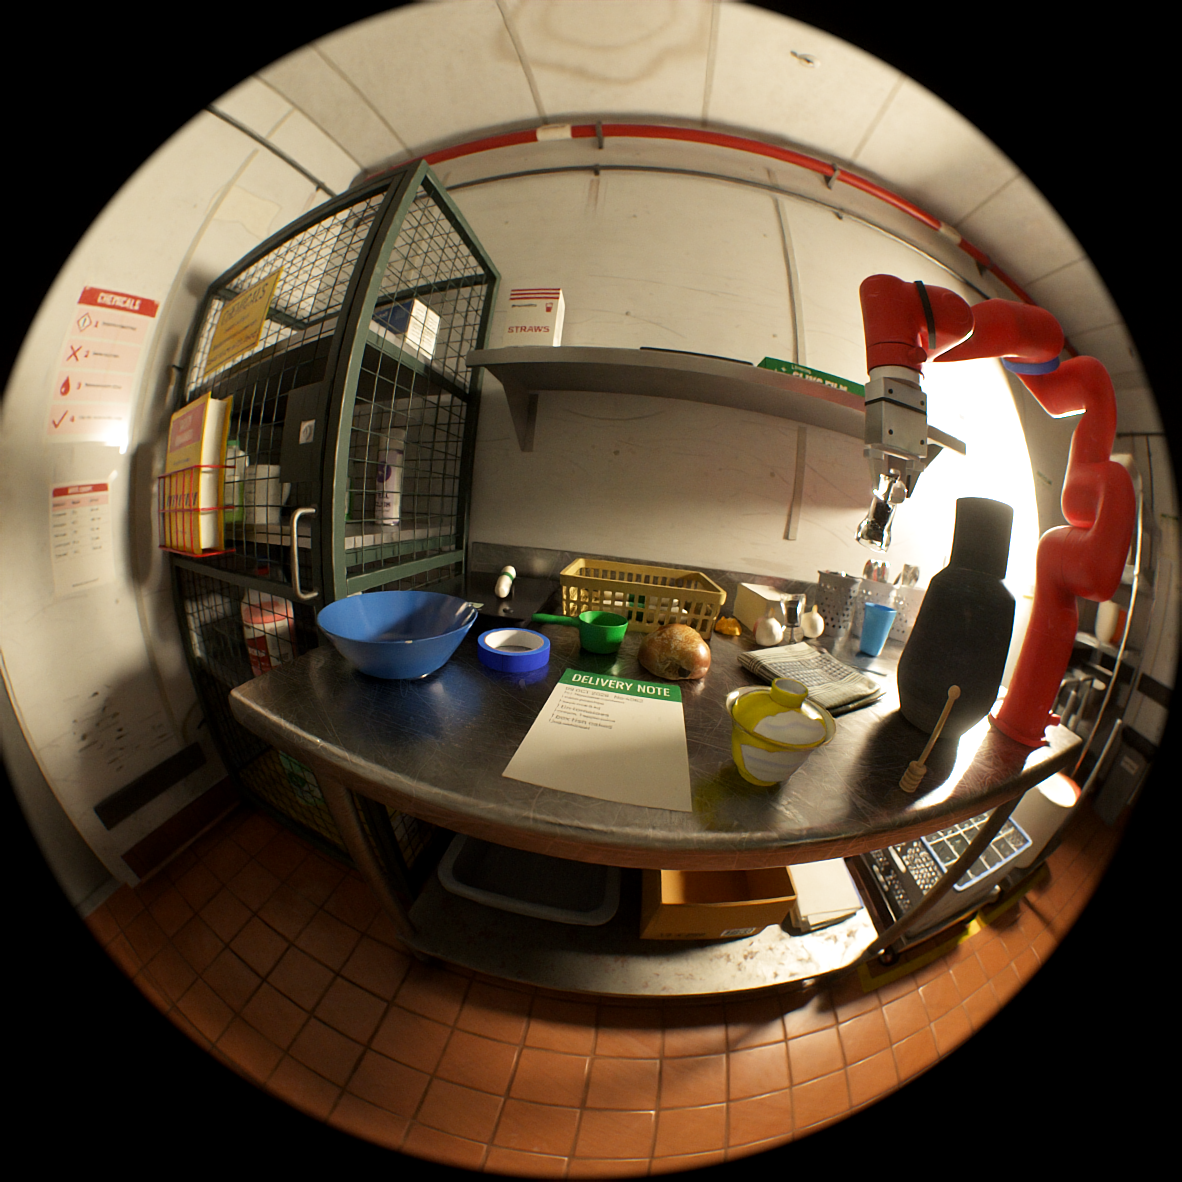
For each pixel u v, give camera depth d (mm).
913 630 320
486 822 203
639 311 740
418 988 390
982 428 592
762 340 706
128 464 363
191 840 454
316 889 572
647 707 361
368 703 300
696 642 434
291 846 678
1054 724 150
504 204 695
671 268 696
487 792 220
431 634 456
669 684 420
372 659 307
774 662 445
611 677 427
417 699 326
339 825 331
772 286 660
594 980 396
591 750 282
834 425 683
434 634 455
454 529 924
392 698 319
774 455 767
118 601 380
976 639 218
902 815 167
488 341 783
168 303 282
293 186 405
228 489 620
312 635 1003
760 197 571
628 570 811
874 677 441
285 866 595
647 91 342
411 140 523
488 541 916
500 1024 339
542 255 732
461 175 668
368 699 307
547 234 712
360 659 308
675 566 818
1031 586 625
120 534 376
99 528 300
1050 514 541
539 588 733
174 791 469
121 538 381
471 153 596
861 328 634
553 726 313
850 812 187
